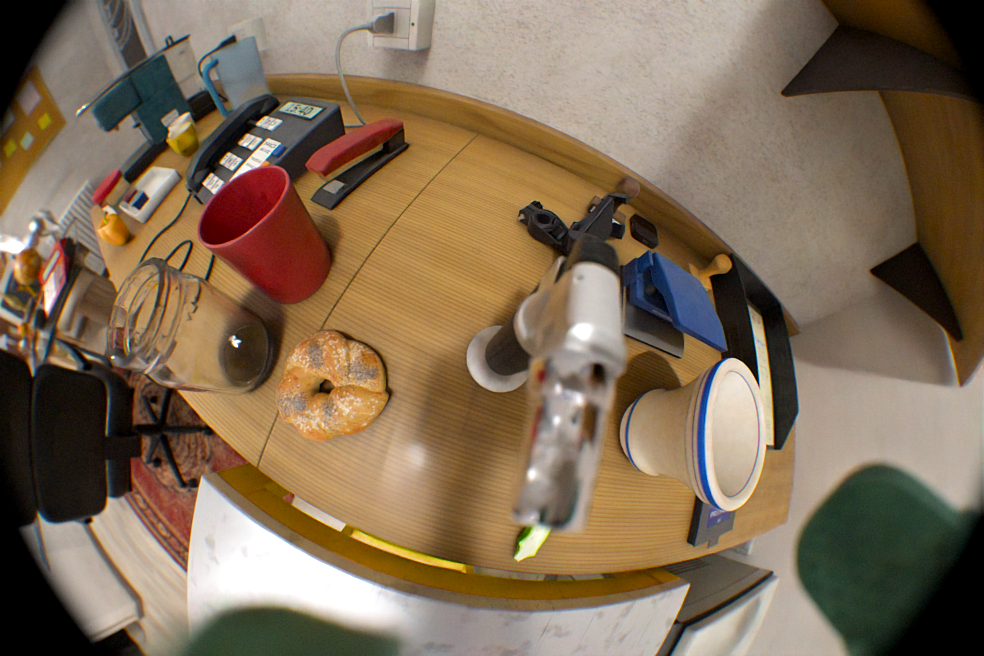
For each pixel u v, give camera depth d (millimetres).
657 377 238
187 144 170
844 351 226
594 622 88
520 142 336
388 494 140
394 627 68
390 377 177
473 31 210
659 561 146
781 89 106
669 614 89
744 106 158
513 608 93
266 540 73
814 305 307
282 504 111
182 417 532
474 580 122
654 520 168
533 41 208
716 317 201
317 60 257
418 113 329
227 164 166
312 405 132
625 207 355
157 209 143
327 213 219
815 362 305
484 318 217
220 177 165
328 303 185
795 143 143
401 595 83
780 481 221
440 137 315
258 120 196
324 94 307
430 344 196
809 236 222
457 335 204
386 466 148
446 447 166
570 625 87
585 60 211
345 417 134
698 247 362
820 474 175
